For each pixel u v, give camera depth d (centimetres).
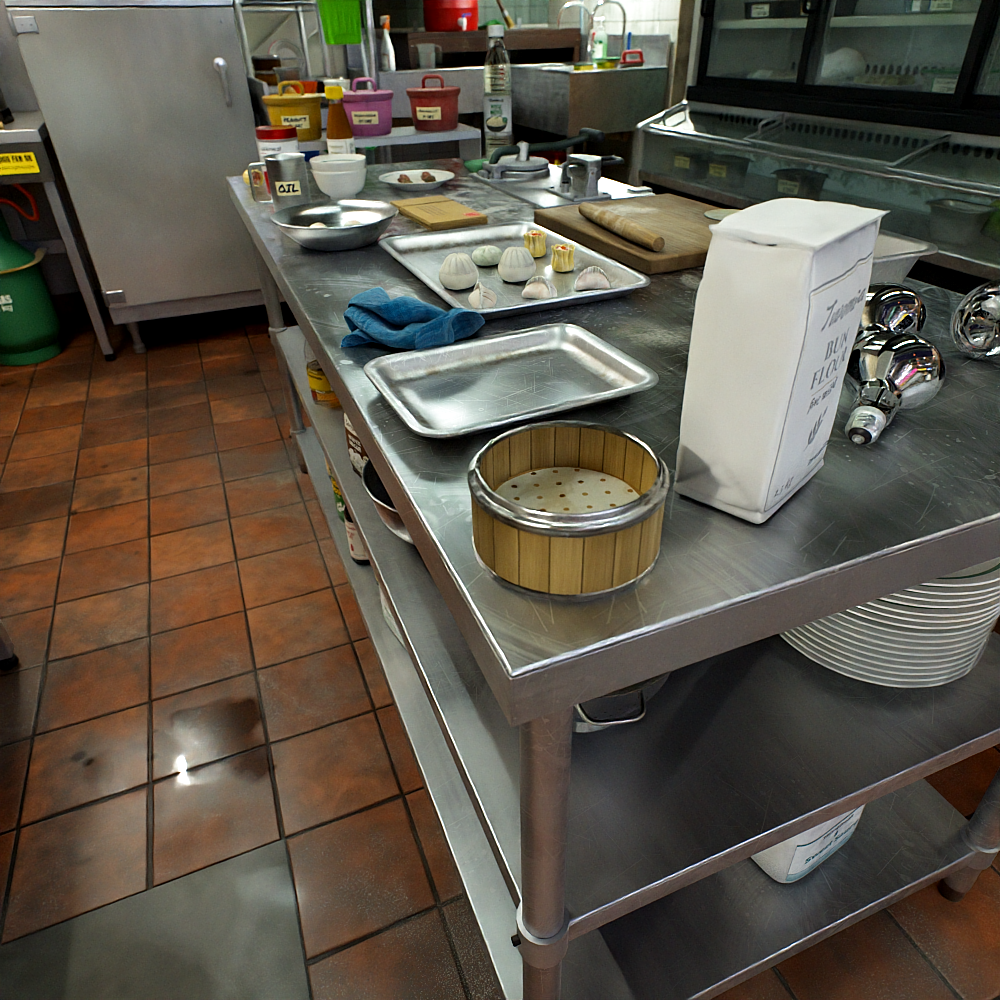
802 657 92.2
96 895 114.6
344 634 161.8
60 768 134.3
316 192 159.9
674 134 290.8
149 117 261.1
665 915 96.2
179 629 164.4
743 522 52.0
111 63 249.9
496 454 50.8
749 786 77.0
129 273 283.1
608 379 72.9
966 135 206.2
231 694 147.9
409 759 133.8
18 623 167.7
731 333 45.8
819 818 75.8
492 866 102.2
